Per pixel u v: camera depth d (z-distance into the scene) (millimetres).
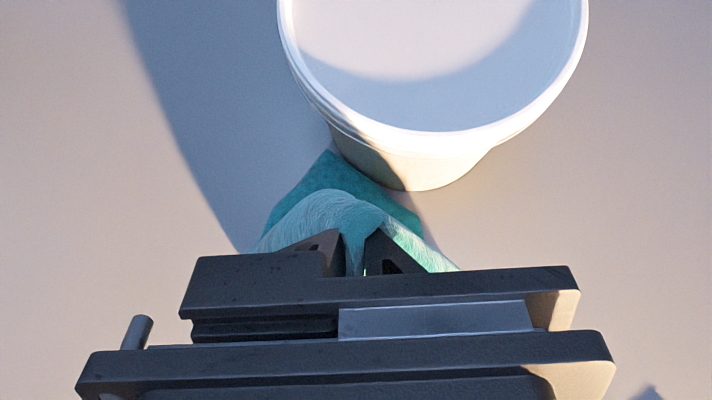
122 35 481
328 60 284
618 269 415
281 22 280
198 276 112
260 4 484
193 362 94
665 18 469
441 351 92
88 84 470
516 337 93
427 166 340
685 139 440
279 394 91
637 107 449
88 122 461
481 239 425
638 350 400
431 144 265
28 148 456
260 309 104
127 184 445
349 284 106
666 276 413
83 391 94
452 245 424
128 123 459
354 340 98
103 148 454
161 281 424
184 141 453
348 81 281
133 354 96
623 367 397
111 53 477
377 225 156
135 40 479
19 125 462
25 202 444
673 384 393
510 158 441
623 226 424
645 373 396
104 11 488
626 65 459
